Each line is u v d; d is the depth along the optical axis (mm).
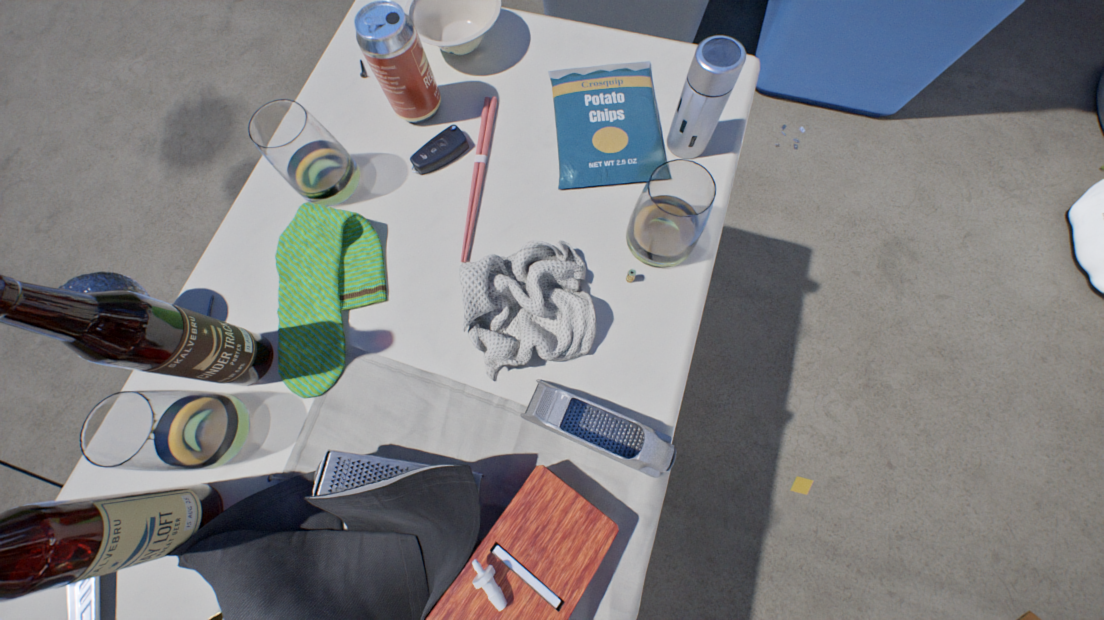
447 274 479
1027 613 960
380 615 369
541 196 502
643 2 1206
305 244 488
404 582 384
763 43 1315
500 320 436
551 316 438
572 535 354
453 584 330
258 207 519
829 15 1111
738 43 395
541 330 445
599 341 447
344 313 472
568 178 499
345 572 382
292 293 475
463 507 355
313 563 380
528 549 346
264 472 426
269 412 444
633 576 382
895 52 1147
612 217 489
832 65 1236
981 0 978
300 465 425
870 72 1221
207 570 362
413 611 376
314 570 376
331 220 472
